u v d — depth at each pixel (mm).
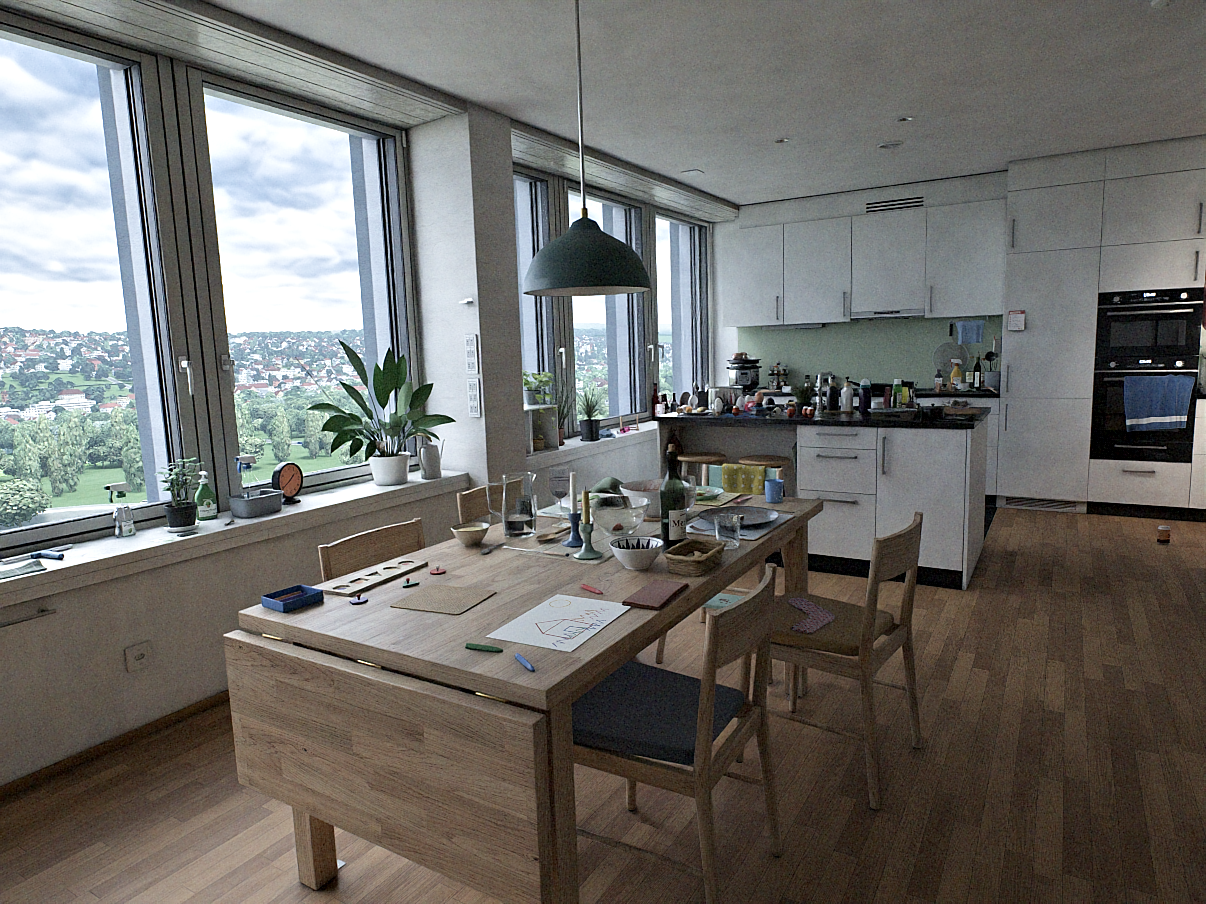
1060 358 5539
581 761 1779
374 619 1734
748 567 2384
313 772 1673
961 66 3551
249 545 3081
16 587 2380
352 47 3100
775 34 3109
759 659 1918
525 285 2172
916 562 2282
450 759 1437
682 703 1881
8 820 2267
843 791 2275
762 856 2000
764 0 2796
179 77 3075
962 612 3709
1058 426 5602
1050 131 4754
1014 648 3266
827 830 2097
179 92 3078
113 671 2655
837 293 6594
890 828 2096
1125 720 2634
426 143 4041
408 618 1734
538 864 1353
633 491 2574
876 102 4052
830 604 2549
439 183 4020
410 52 3171
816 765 2419
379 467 3804
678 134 4545
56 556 2584
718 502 2861
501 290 4114
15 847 2139
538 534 2478
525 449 4357
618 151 4896
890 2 2847
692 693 1933
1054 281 5495
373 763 1559
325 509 3368
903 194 6235
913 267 6251
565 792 1487
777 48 3259
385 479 3819
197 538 2873
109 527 2947
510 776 1361
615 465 5577
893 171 5754
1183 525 5204
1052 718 2664
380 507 3640
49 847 2134
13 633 2395
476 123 3887
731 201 6762
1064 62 3543
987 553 4693
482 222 3958
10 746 2401
